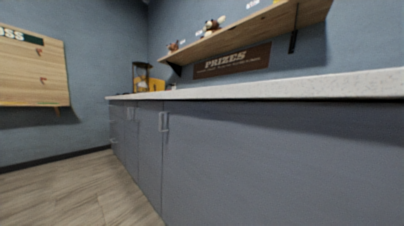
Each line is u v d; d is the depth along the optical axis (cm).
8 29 80.0
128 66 143.3
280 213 19.5
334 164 14.9
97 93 123.9
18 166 92.1
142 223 55.5
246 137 22.6
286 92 15.6
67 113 109.0
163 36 130.0
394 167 12.1
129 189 76.7
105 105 131.0
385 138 12.3
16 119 88.6
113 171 95.7
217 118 27.0
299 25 50.7
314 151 16.1
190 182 35.5
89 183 80.9
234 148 24.5
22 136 91.8
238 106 23.3
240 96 20.0
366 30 40.9
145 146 58.2
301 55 52.9
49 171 92.6
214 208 29.5
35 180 81.9
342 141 14.3
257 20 48.7
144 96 48.0
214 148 28.2
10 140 88.0
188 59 94.3
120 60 135.7
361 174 13.5
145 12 149.3
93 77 119.5
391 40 37.9
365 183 13.4
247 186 23.1
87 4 108.5
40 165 100.4
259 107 20.6
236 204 25.1
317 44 49.3
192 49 76.7
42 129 99.0
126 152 83.6
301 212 17.6
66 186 77.3
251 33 57.5
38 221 54.7
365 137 13.2
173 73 121.8
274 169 19.7
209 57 88.5
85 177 87.0
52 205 63.2
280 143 18.8
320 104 15.4
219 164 27.5
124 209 62.4
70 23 102.3
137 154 67.4
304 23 49.4
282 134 18.5
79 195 70.4
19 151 91.8
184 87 111.1
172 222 44.8
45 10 91.4
